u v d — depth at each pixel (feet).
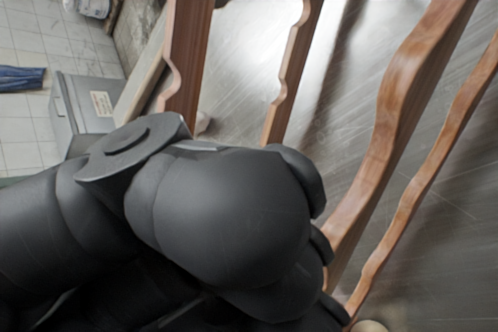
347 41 1.067
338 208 0.477
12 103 6.608
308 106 1.225
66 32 8.179
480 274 0.872
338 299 1.249
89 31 8.676
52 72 7.476
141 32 7.696
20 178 6.104
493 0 0.770
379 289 1.109
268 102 1.382
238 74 1.503
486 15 0.784
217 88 1.641
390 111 0.382
